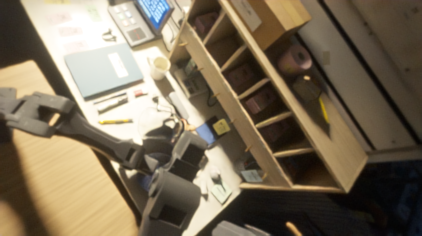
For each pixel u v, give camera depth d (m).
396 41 0.434
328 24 0.523
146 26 0.983
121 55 0.899
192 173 0.356
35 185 0.633
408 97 0.462
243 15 0.533
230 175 0.948
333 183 0.551
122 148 0.520
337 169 0.515
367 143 0.576
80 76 0.799
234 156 0.990
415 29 0.404
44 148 0.672
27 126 0.392
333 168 0.510
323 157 0.510
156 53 0.999
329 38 0.535
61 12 0.870
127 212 0.710
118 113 0.832
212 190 0.877
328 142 0.534
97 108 0.792
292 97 0.533
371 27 0.456
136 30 0.956
